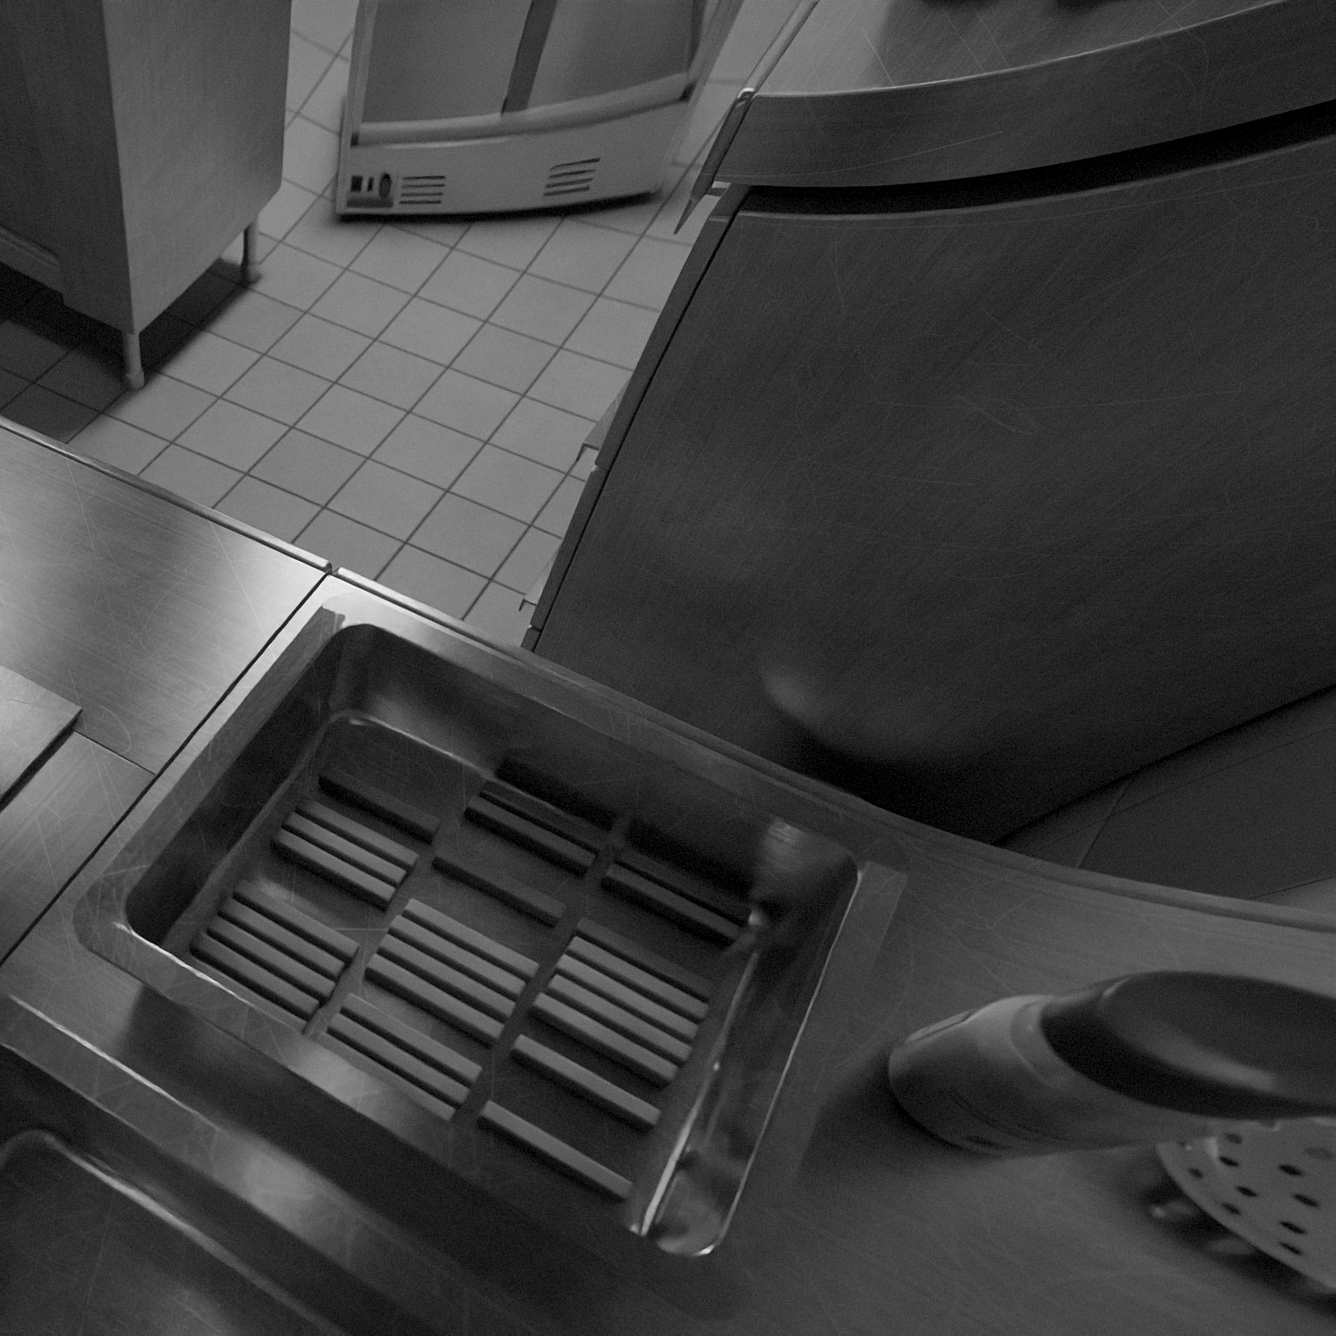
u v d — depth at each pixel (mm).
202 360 2185
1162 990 368
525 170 2343
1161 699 953
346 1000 445
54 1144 422
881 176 794
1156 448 841
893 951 475
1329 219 776
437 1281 306
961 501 885
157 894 441
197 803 434
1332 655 912
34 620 574
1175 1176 419
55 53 1726
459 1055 433
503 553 1897
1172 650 925
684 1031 439
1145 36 751
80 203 1849
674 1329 392
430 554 1895
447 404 2118
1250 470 844
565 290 2297
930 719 1028
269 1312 391
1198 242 784
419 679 496
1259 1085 353
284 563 599
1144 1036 360
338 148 2540
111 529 612
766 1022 422
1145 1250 415
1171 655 928
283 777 514
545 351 2204
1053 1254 412
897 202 804
